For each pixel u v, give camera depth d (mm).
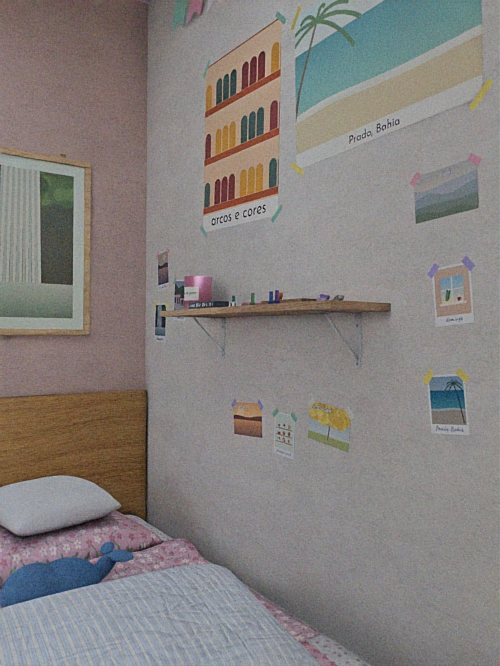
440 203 1171
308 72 1512
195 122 2012
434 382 1179
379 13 1311
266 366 1657
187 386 2045
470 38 1117
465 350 1121
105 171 2242
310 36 1508
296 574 1539
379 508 1300
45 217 2100
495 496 1067
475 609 1099
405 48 1248
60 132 2142
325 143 1457
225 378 1838
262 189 1679
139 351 2325
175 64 2140
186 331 2054
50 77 2120
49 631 1043
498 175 1067
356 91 1368
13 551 1587
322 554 1455
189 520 2025
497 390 1065
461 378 1127
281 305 1311
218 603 1183
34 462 2051
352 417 1370
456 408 1136
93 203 2215
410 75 1236
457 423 1134
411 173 1233
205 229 1948
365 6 1347
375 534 1309
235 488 1786
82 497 1750
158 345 2240
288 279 1577
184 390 2063
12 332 2027
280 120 1612
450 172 1151
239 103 1781
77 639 1022
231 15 1826
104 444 2200
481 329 1093
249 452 1725
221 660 1023
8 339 2037
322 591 1454
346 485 1387
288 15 1586
